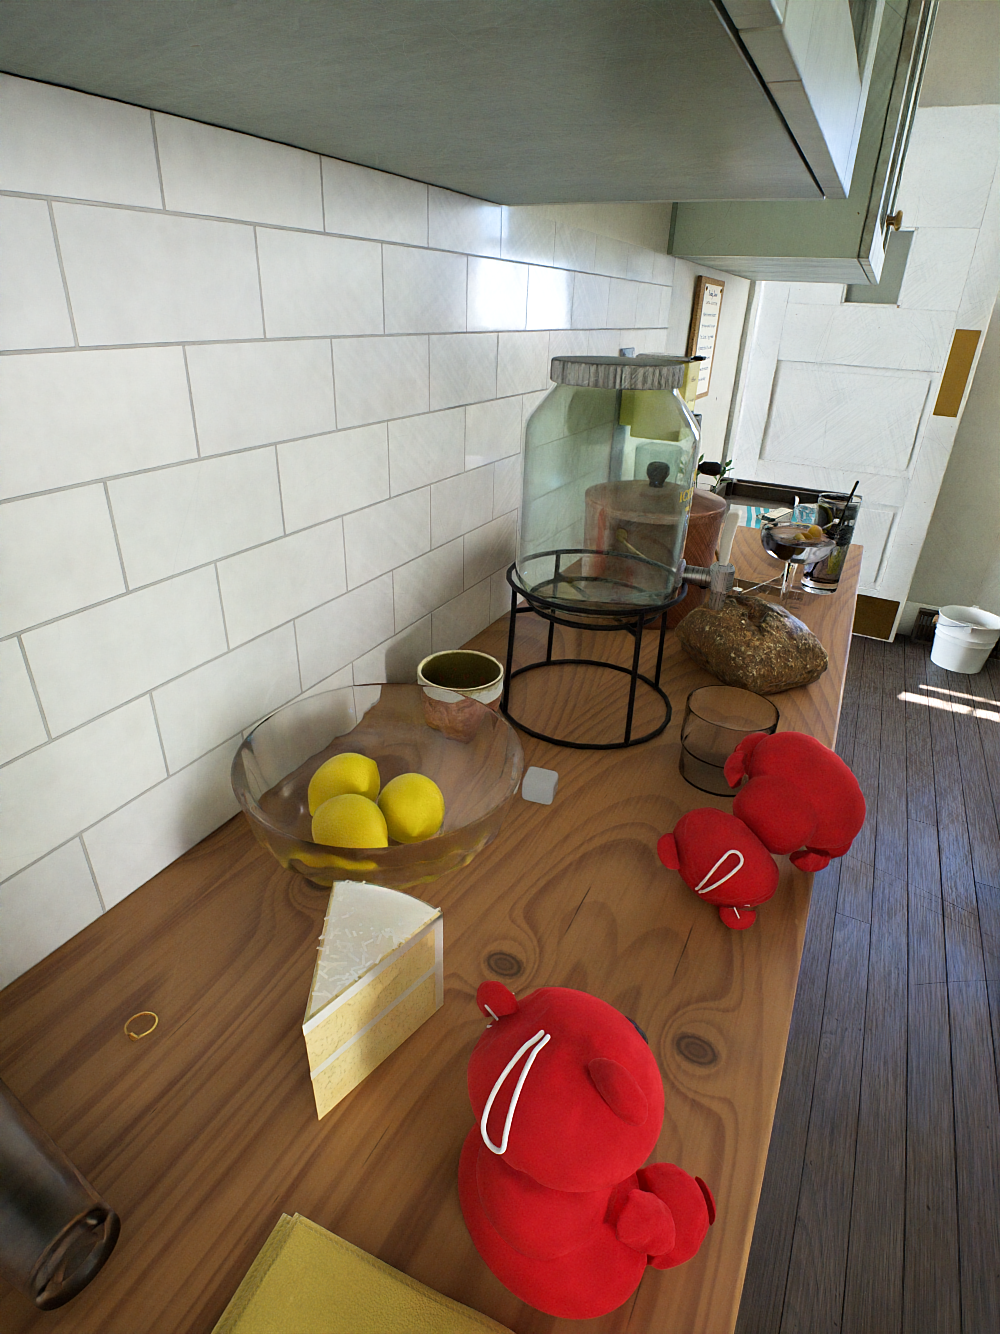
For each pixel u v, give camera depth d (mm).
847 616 1066
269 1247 326
